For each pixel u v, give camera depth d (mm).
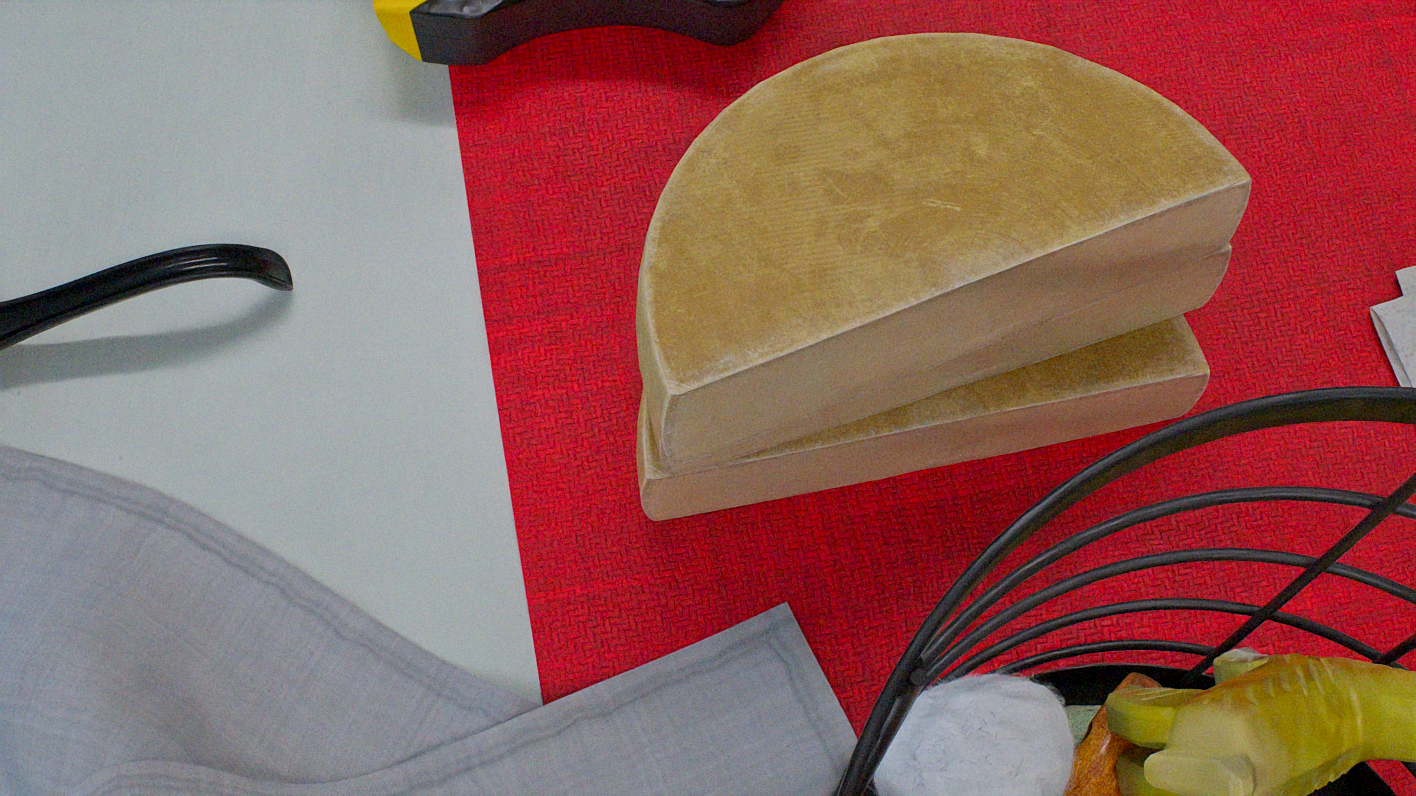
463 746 388
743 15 444
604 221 445
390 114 459
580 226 444
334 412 427
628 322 434
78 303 422
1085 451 422
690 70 462
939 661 294
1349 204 448
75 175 453
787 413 353
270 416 427
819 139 360
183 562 409
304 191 450
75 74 464
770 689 398
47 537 412
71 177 452
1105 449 422
